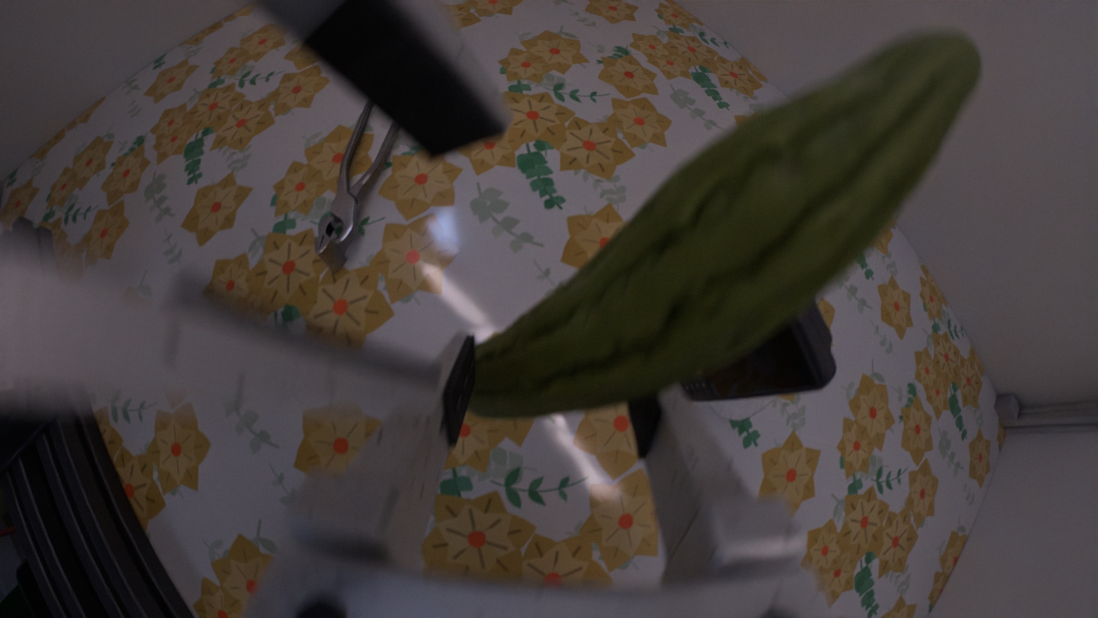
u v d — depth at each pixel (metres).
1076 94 0.159
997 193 0.266
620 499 0.272
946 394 0.348
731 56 0.427
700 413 0.297
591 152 0.344
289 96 0.319
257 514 0.228
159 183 0.275
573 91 0.363
